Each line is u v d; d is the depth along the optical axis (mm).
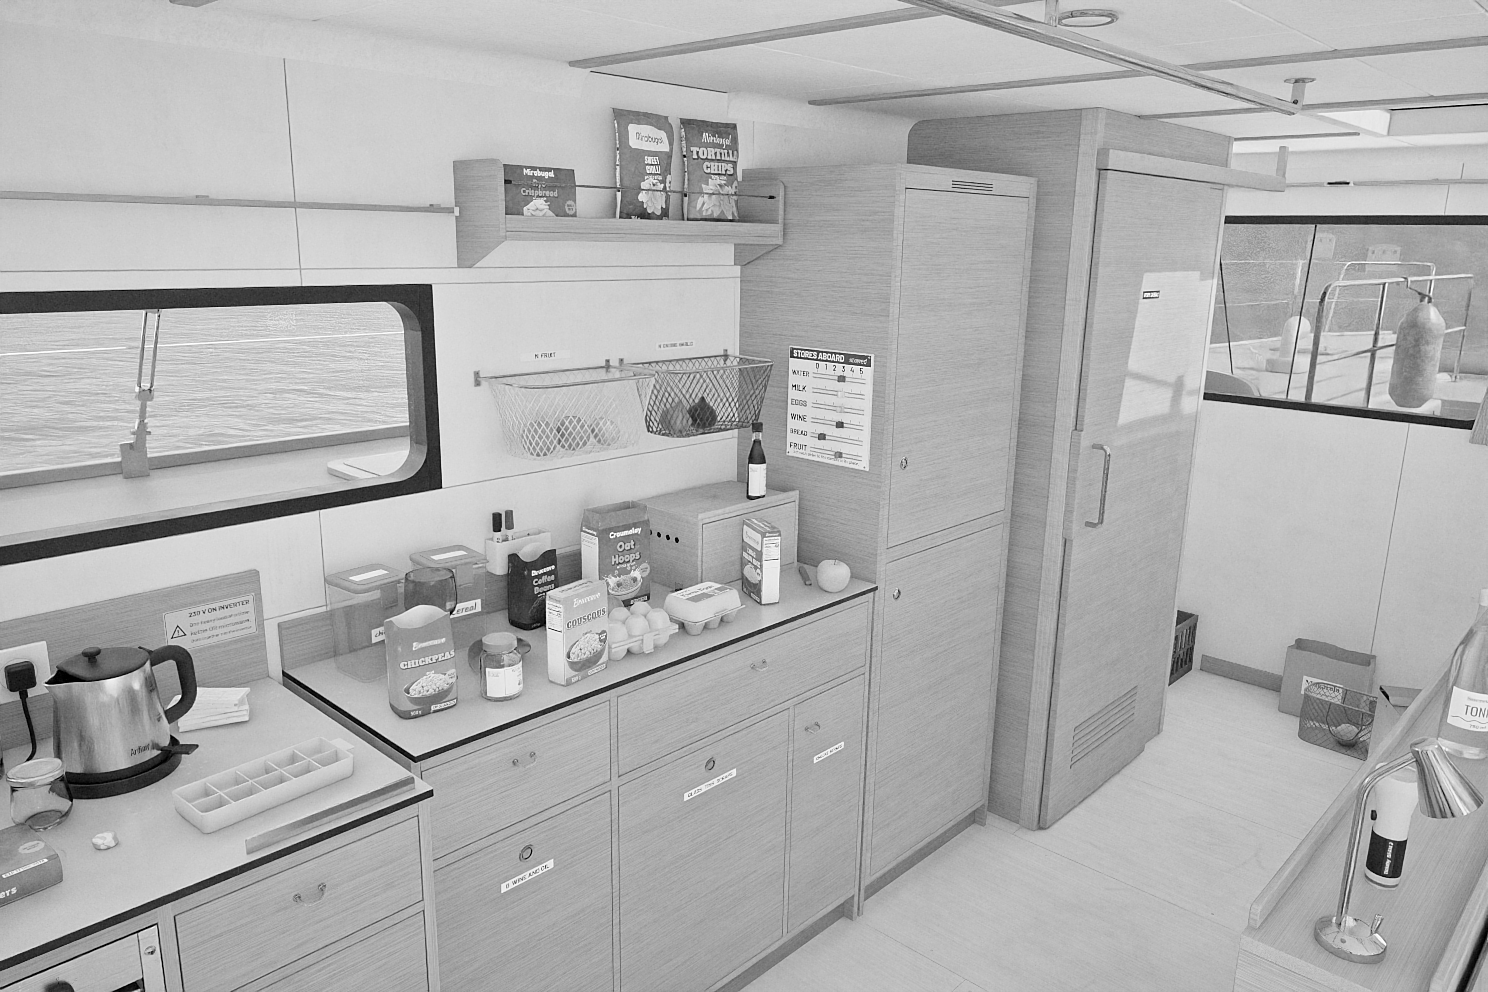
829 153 2806
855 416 2451
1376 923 1185
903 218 2327
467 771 1726
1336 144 3485
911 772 2772
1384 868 1293
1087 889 2840
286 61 1769
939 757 2867
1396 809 1273
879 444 2426
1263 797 3332
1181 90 2335
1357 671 3746
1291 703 3912
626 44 1895
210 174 1714
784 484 2649
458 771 1713
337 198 1871
